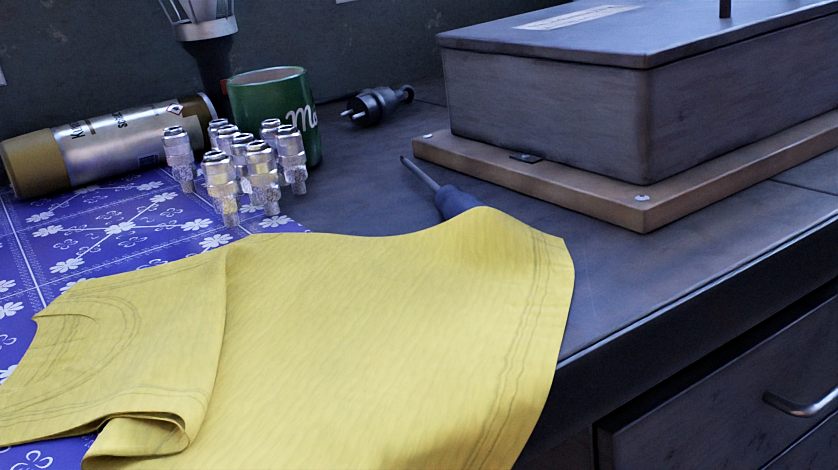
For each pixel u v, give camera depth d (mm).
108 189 755
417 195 638
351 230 583
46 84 881
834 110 648
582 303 434
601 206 534
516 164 620
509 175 616
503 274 474
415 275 488
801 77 607
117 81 924
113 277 541
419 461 335
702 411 536
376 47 1110
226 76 850
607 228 527
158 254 578
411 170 660
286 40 1030
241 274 518
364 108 853
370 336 418
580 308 429
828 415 666
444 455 341
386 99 873
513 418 359
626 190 536
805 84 613
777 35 573
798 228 491
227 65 849
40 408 393
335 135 858
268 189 612
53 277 561
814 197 533
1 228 684
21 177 720
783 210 519
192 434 343
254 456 334
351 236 563
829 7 599
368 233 573
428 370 380
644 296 433
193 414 352
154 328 458
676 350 436
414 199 630
